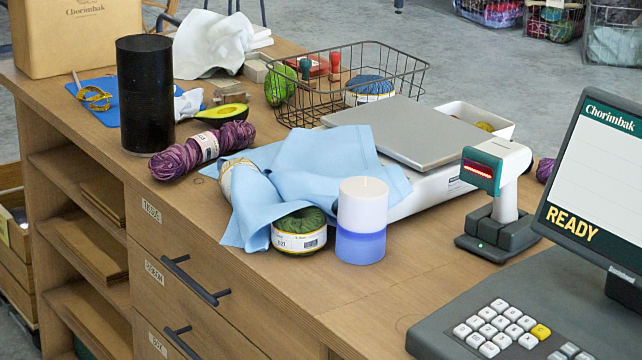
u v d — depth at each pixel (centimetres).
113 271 212.8
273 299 143.5
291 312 140.3
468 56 511.1
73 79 212.9
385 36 535.9
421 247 153.6
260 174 157.9
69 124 191.3
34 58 209.9
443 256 151.4
